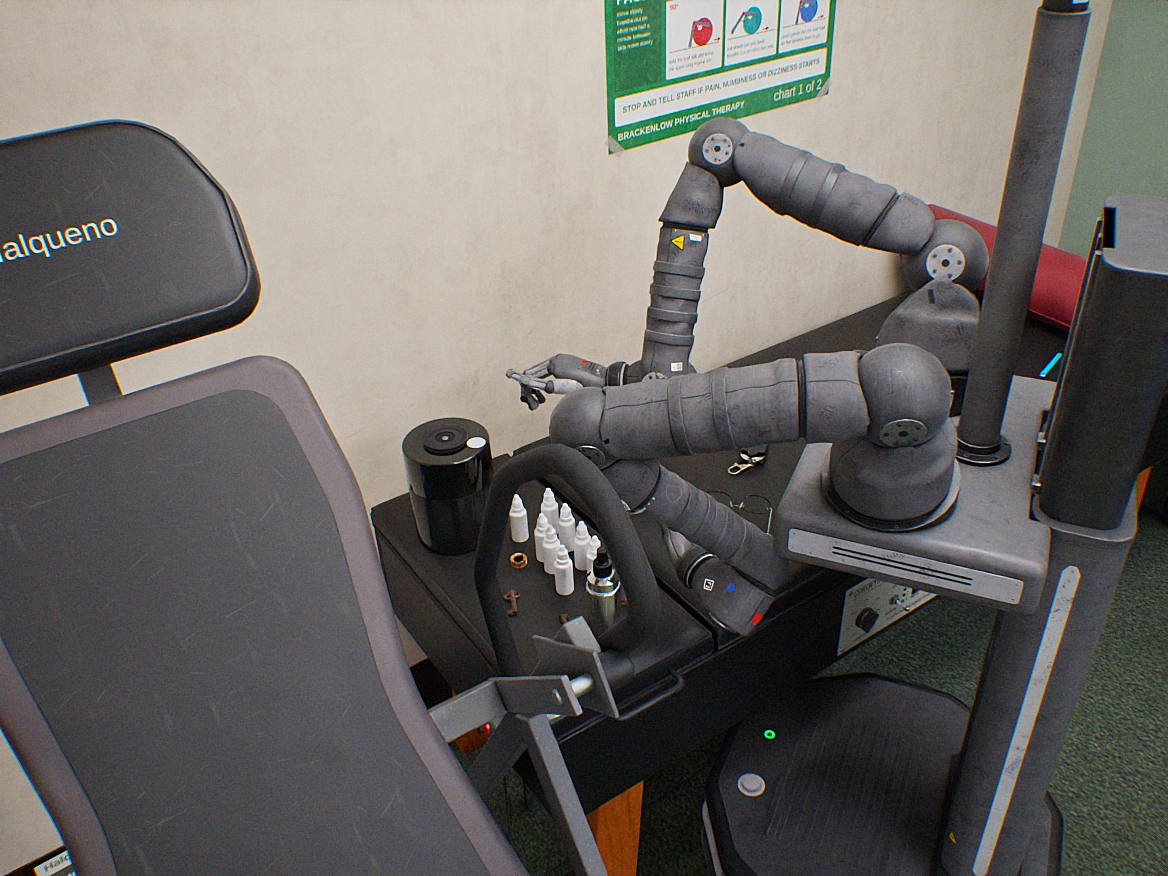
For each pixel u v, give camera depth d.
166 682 0.961
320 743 1.001
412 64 1.611
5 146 1.002
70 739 0.920
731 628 1.362
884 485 1.140
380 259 1.729
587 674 0.986
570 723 1.433
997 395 1.252
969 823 1.513
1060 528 1.193
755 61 2.040
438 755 1.043
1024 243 1.140
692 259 1.481
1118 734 2.142
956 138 2.558
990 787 1.454
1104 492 1.160
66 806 0.908
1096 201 2.955
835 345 2.253
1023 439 1.336
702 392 1.129
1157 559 2.598
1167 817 1.967
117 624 0.957
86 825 0.910
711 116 2.034
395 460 1.936
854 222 1.397
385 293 1.764
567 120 1.833
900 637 2.412
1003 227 1.147
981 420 1.274
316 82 1.532
